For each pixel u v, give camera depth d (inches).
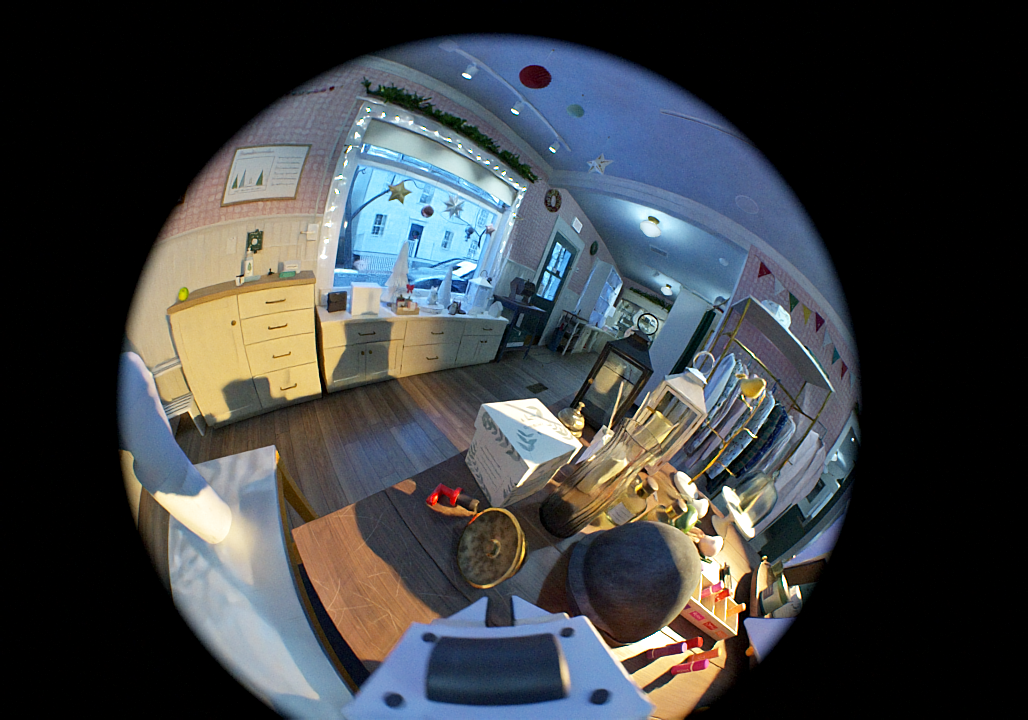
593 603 6.77
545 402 91.18
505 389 88.91
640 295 191.30
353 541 7.82
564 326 164.22
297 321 33.99
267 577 5.64
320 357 53.43
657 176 31.57
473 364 98.09
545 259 104.29
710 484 45.27
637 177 38.60
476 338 84.76
